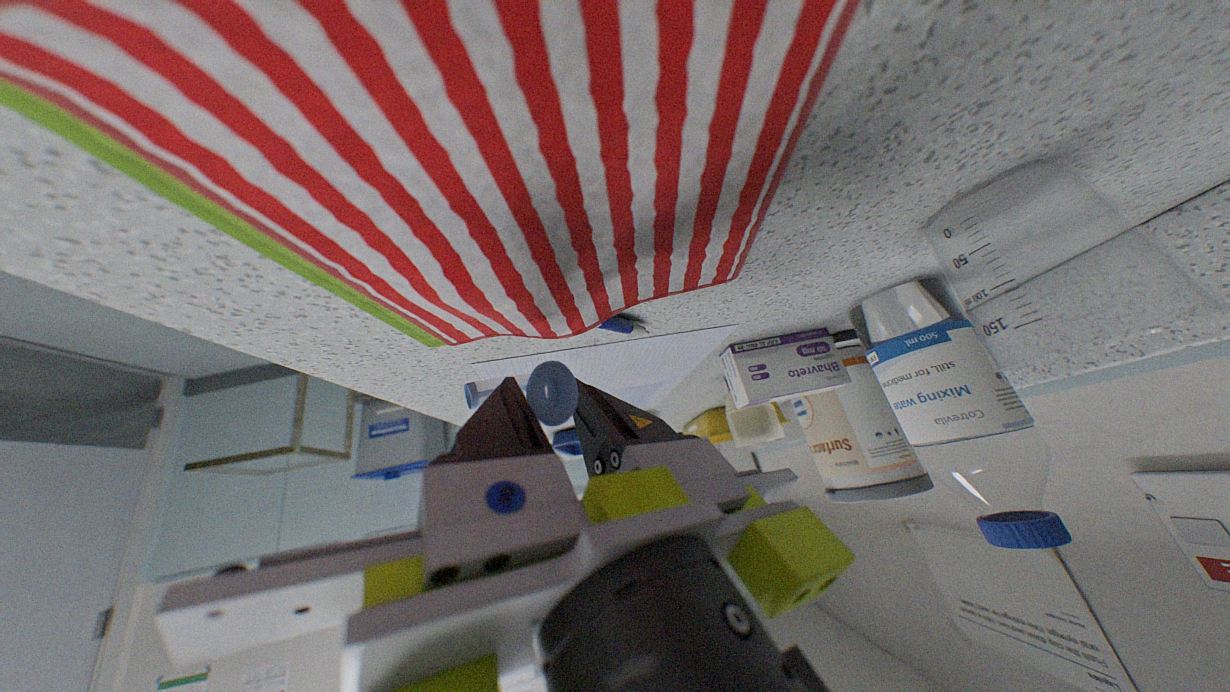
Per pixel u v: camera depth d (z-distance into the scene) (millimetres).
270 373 2035
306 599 84
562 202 132
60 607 1435
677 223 156
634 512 98
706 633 79
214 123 86
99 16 63
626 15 83
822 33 95
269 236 120
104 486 1625
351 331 190
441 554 84
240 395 2007
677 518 101
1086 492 351
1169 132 169
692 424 828
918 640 621
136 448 1758
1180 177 212
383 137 97
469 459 114
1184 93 147
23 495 1402
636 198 137
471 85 90
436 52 82
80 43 67
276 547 1712
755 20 89
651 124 109
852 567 771
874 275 258
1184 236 247
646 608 82
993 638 479
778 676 77
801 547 114
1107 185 204
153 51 71
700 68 97
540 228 142
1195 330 250
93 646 1498
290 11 70
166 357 1802
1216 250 236
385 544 93
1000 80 123
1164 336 265
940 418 251
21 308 1326
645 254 173
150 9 64
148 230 112
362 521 1733
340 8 71
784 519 123
